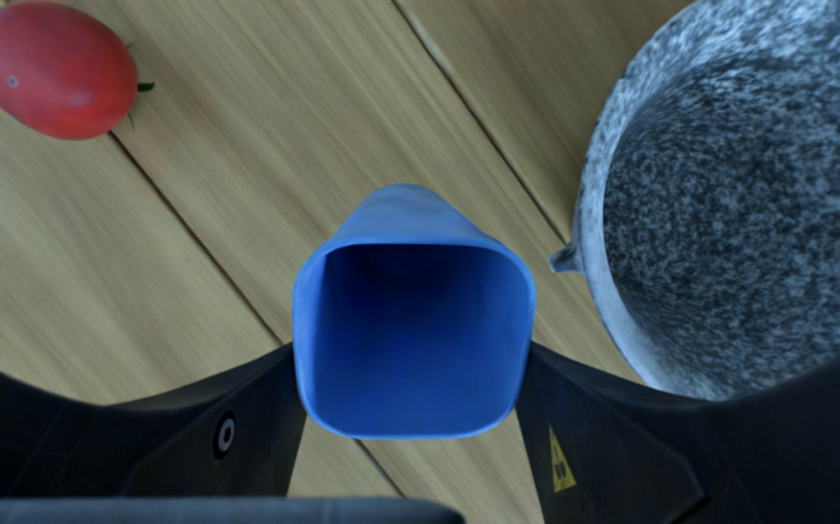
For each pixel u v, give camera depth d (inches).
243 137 9.88
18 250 9.77
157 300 10.02
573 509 3.60
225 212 9.97
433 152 10.15
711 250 10.16
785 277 8.74
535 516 10.92
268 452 3.95
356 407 5.23
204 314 10.10
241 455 3.36
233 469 3.23
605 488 3.01
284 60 9.82
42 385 10.00
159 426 2.37
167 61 9.68
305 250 10.14
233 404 3.19
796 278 8.58
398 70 9.98
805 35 6.83
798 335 7.89
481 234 4.35
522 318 4.59
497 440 10.72
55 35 7.29
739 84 7.95
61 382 10.02
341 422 4.96
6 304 9.84
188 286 10.04
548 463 4.16
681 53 6.43
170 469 2.42
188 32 9.66
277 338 10.39
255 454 3.64
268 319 10.20
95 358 10.03
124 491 2.05
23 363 9.95
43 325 9.91
